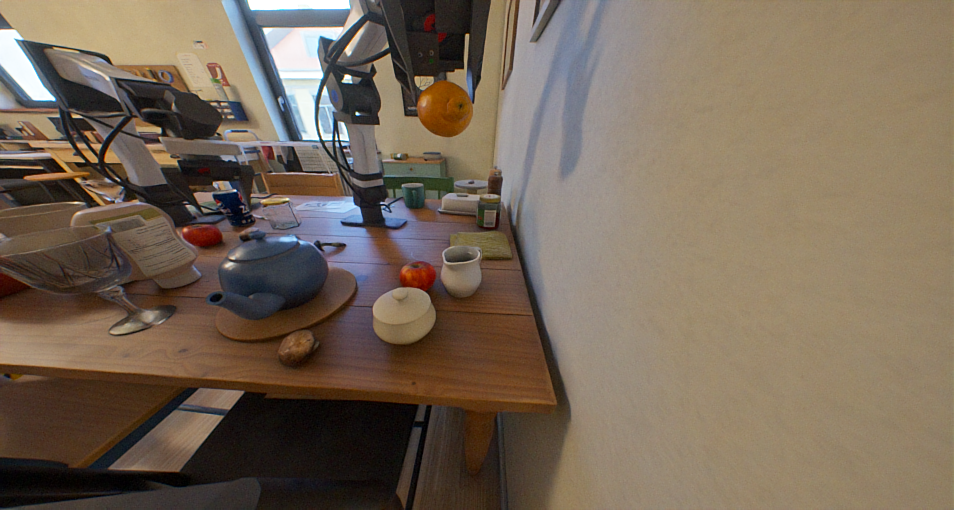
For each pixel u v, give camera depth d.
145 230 0.367
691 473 0.115
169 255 0.399
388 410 0.472
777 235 0.087
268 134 2.520
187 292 0.412
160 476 0.337
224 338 0.323
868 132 0.067
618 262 0.184
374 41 0.398
